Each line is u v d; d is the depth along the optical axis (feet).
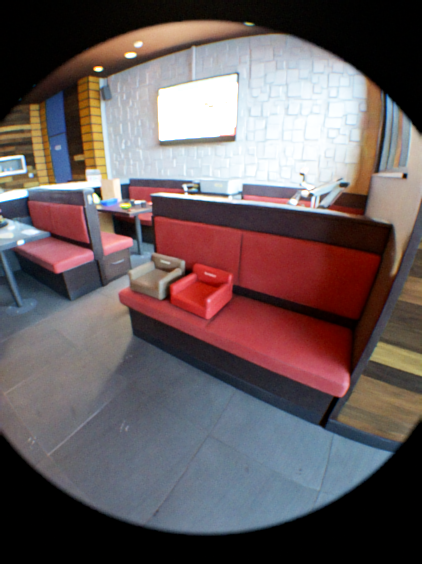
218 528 2.402
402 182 2.889
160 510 2.625
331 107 7.427
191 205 4.887
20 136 14.662
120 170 14.297
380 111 6.630
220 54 8.585
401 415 2.856
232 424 3.885
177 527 2.401
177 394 4.437
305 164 8.777
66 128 14.153
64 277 6.999
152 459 3.304
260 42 7.543
